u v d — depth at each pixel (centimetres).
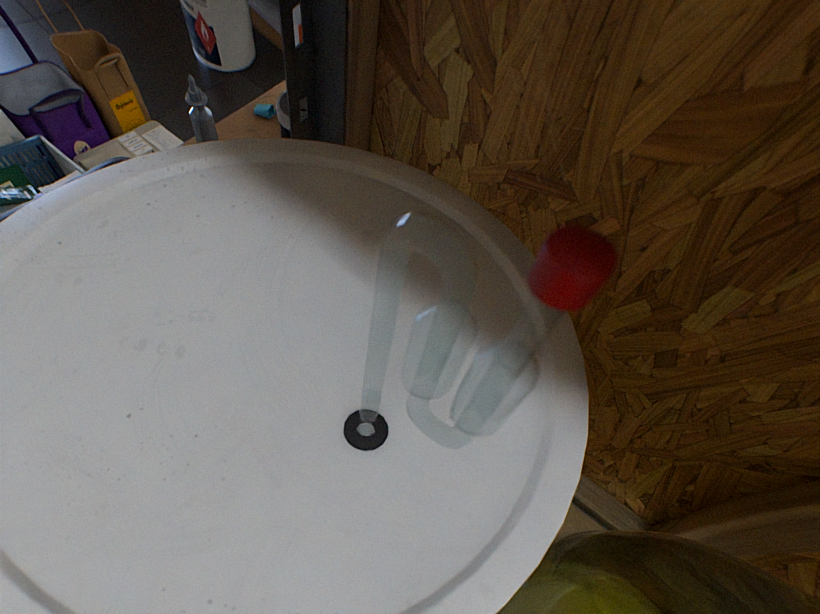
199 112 72.5
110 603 18.1
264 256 25.5
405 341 23.6
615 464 56.0
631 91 31.1
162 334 23.2
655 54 30.0
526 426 22.0
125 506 19.6
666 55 29.8
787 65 28.4
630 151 32.6
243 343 23.2
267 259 25.4
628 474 55.7
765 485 44.5
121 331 23.1
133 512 19.6
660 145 31.6
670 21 29.3
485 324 24.3
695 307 36.7
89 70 196.0
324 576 18.8
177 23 248.7
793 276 32.6
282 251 25.7
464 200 27.5
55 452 20.5
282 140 29.0
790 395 37.5
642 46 30.1
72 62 186.4
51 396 21.5
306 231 26.4
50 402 21.4
